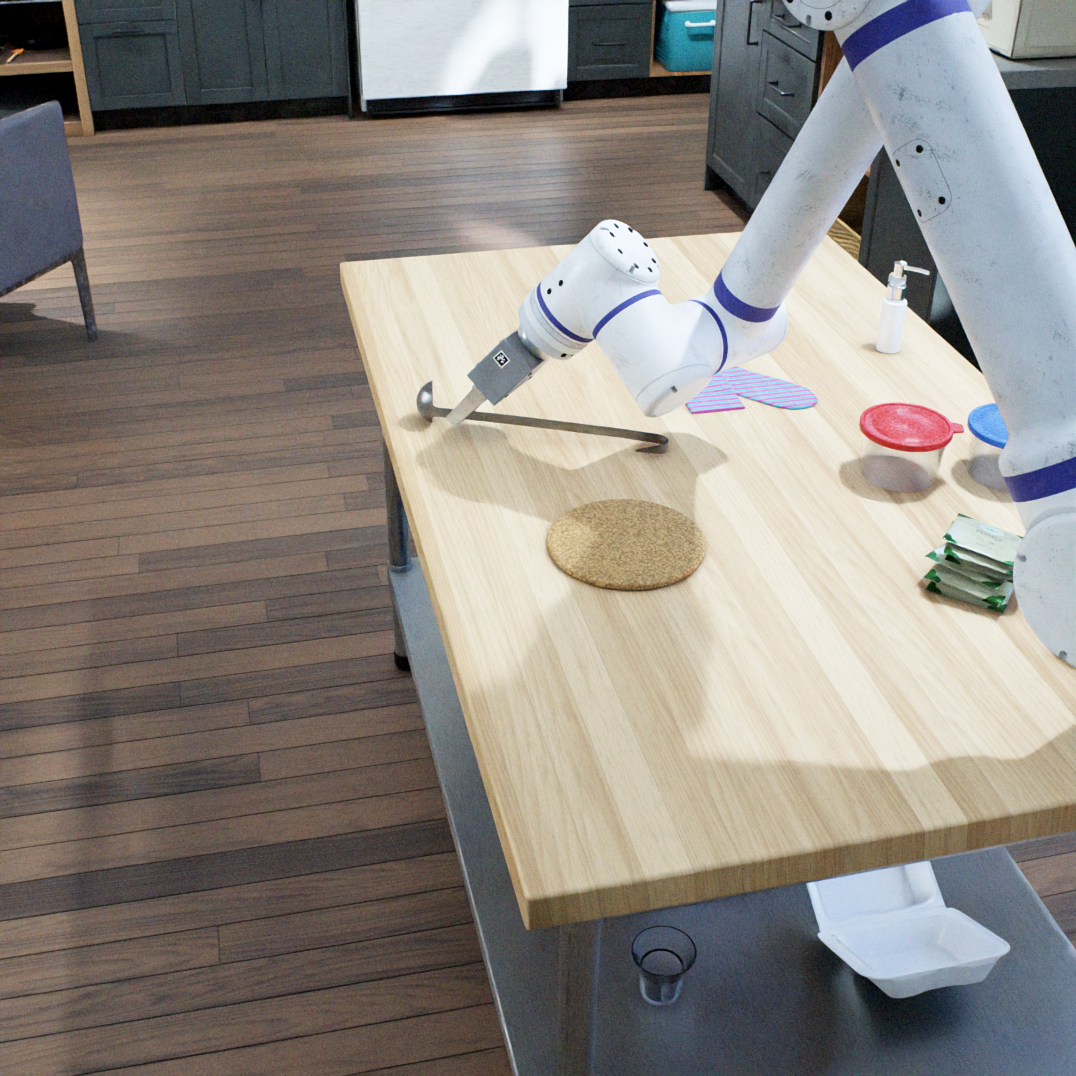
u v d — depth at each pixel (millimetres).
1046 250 1202
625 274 1662
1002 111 1208
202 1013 2117
